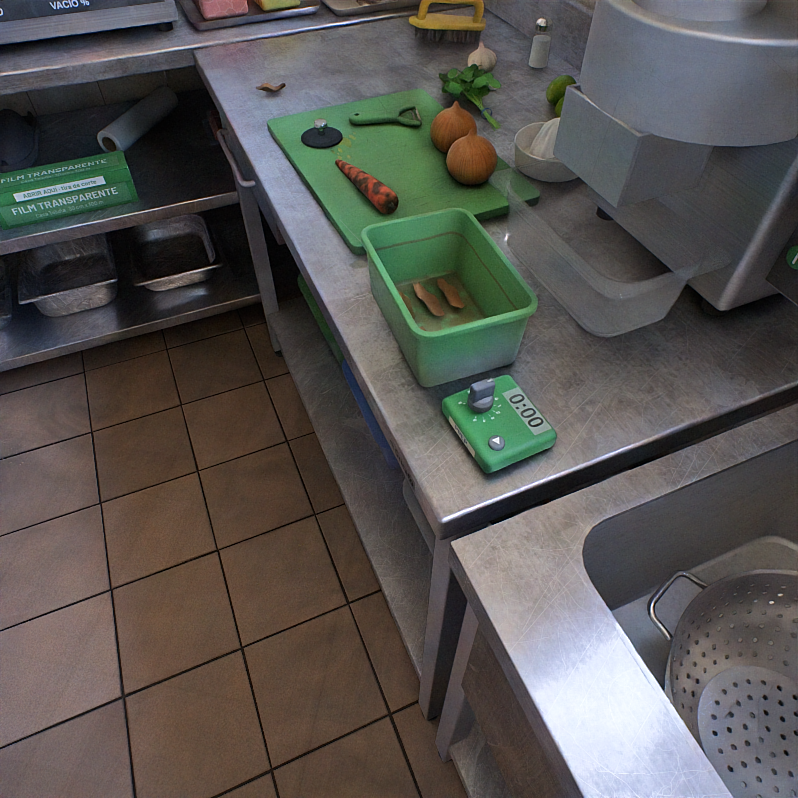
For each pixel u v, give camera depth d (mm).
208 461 1679
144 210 1524
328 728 1252
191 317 1808
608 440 616
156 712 1272
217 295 1843
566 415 637
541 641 488
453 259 775
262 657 1342
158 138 1763
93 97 1914
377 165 938
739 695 707
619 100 574
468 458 602
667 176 618
